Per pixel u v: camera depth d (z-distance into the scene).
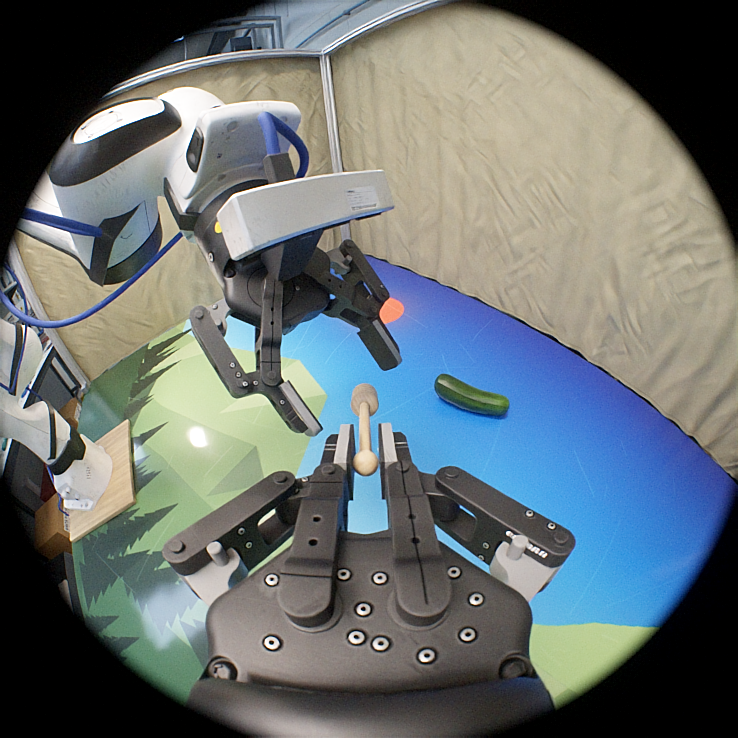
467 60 0.331
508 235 0.596
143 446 0.479
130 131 0.078
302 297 0.174
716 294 0.210
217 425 0.519
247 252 0.094
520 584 0.054
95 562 0.255
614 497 0.320
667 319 0.340
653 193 0.245
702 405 0.299
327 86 0.642
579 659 0.147
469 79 0.372
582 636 0.174
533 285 0.619
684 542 0.196
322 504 0.078
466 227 0.679
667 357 0.368
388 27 0.354
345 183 0.112
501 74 0.312
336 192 0.110
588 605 0.208
